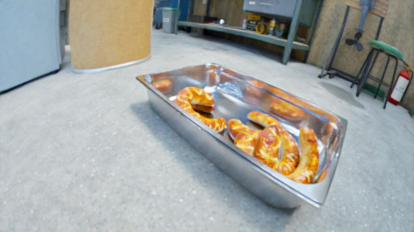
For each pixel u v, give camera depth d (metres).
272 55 1.771
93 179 0.219
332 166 0.243
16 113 0.216
